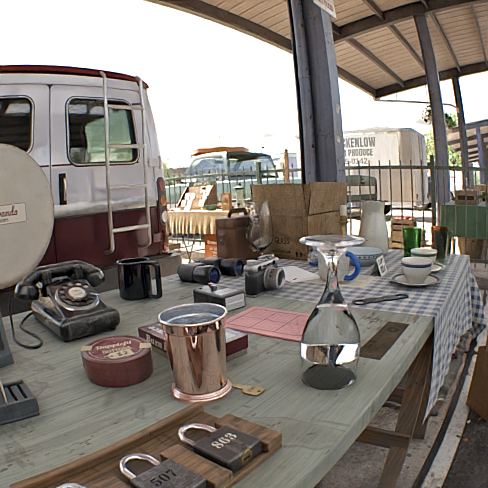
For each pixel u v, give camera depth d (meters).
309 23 2.394
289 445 0.357
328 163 2.527
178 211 4.908
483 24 6.416
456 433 1.305
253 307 0.830
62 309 0.664
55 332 0.660
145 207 2.657
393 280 0.925
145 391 0.483
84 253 2.300
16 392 0.406
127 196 2.533
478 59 8.847
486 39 7.285
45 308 0.714
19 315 0.799
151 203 2.702
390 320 0.696
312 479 0.318
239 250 1.261
